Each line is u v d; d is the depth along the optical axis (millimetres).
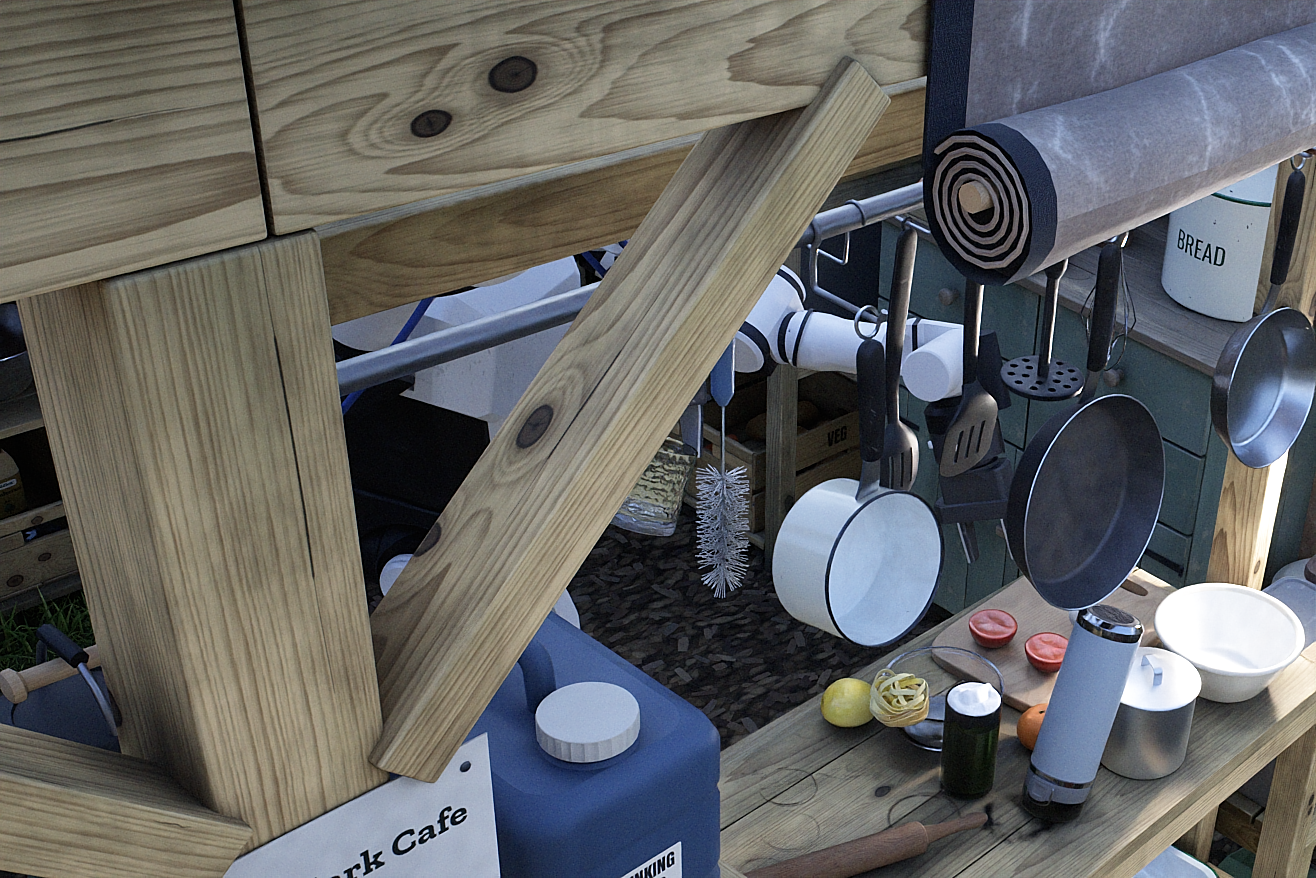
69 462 836
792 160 1030
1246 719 2315
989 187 1114
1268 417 2210
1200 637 2416
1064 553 1926
